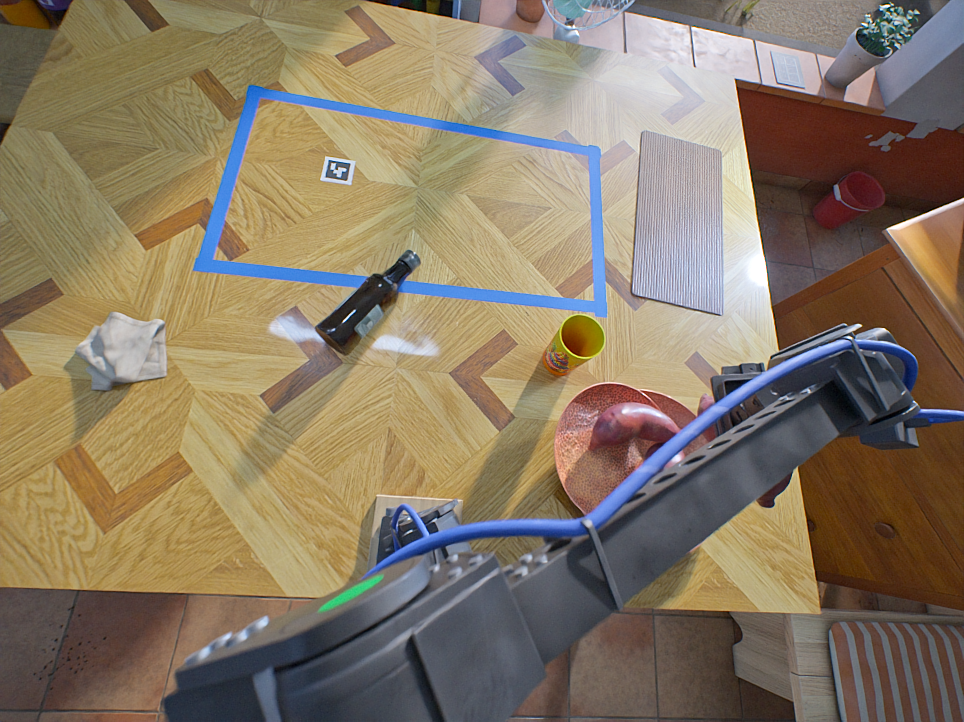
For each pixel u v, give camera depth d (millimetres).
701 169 1014
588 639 1504
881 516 1194
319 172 861
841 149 2038
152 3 922
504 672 151
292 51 940
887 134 1943
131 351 685
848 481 1246
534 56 1045
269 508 671
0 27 1123
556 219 913
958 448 974
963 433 955
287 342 751
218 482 671
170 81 872
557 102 1011
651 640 1533
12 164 772
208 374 716
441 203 882
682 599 722
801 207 2267
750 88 1764
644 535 205
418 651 140
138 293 738
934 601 1143
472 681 143
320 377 742
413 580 155
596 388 763
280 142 868
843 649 1146
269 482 682
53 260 733
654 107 1054
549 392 796
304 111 898
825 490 1325
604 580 189
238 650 158
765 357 889
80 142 804
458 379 777
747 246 968
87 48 865
